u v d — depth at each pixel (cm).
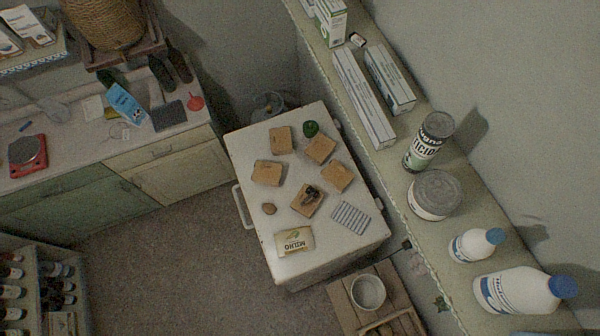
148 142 166.7
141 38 136.5
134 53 133.7
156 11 153.6
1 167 161.9
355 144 167.9
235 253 229.0
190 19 163.9
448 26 71.8
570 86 51.1
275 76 225.3
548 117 56.7
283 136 160.1
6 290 162.4
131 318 214.4
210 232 235.4
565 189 58.8
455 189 73.2
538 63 54.8
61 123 171.1
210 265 226.3
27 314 170.3
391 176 80.9
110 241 235.0
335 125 171.6
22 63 125.5
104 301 219.0
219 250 230.2
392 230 162.4
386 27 96.6
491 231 58.9
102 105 174.2
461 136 81.9
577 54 48.3
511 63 59.8
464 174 80.6
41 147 161.9
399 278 176.8
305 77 218.0
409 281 166.9
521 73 58.6
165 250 231.3
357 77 87.2
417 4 79.1
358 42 96.6
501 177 73.6
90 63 131.0
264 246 145.7
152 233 236.4
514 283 55.2
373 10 100.2
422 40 82.5
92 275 226.0
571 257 63.2
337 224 148.6
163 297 218.9
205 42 179.1
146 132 167.4
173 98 175.3
